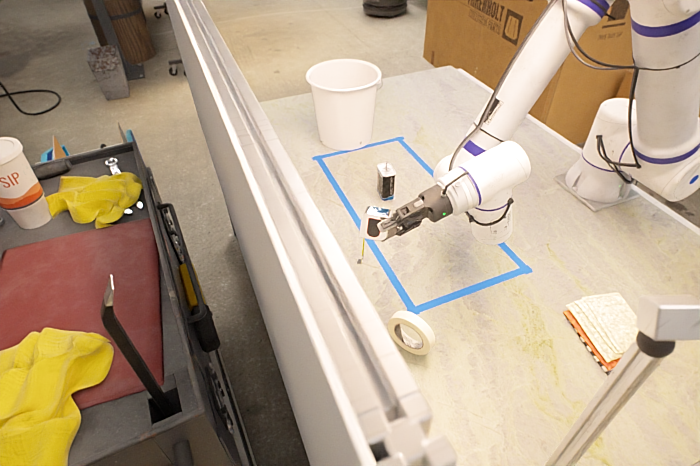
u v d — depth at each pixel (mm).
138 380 700
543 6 2628
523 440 915
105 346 723
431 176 1604
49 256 904
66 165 1123
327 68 1734
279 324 549
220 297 2126
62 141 3221
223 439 740
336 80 1777
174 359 736
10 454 596
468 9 3360
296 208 380
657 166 1192
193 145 3148
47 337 721
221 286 2176
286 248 335
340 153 1726
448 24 3680
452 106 1995
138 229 962
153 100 3681
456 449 905
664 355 357
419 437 230
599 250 1314
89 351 702
